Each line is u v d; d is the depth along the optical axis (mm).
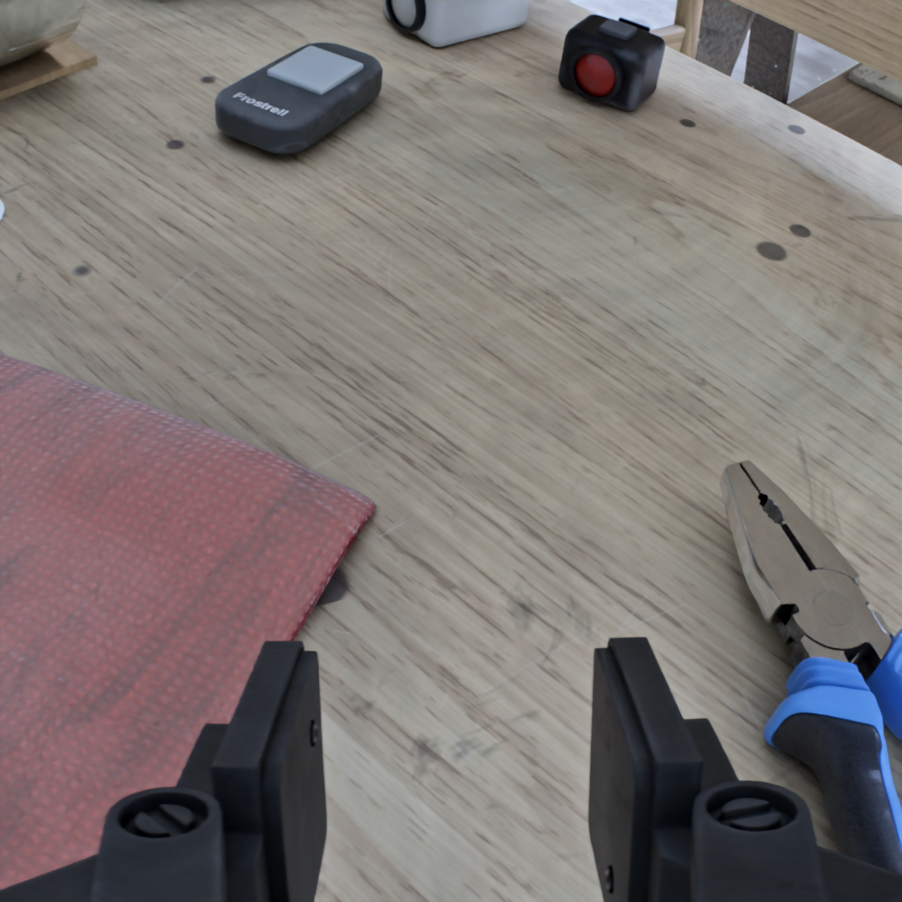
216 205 402
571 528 312
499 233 406
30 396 315
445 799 251
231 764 114
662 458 335
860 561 314
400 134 449
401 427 332
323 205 408
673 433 343
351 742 258
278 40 499
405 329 363
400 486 316
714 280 401
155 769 242
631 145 462
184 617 271
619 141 463
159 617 270
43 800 232
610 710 135
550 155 449
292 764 125
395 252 392
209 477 299
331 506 300
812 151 479
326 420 331
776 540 291
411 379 347
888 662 266
